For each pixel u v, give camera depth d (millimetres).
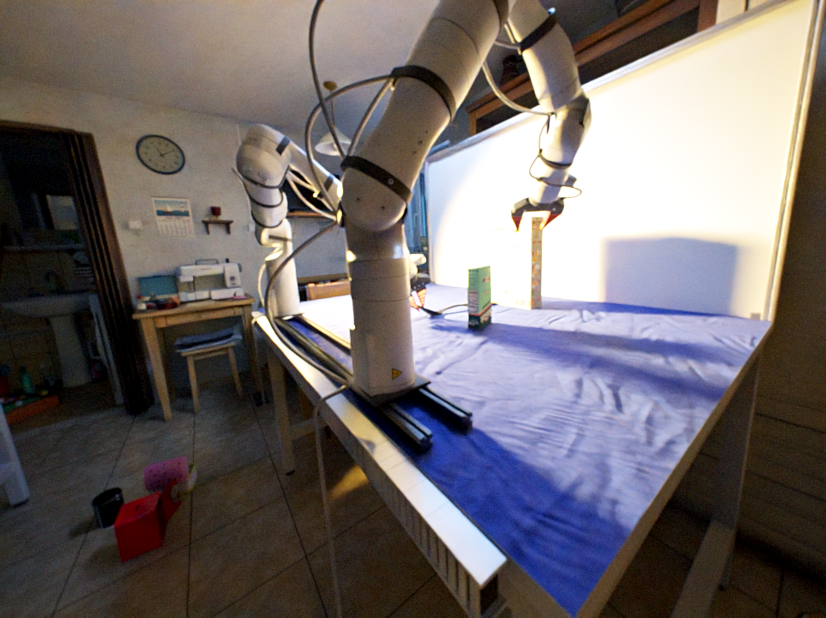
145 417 2050
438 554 263
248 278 2525
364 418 427
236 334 2291
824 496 833
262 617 886
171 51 1560
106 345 2153
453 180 1612
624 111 952
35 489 1451
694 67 813
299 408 2049
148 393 2167
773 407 883
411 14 1394
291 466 1438
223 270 2237
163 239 2177
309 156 411
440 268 1810
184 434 1825
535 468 313
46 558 1107
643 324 788
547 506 268
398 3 1328
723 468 843
